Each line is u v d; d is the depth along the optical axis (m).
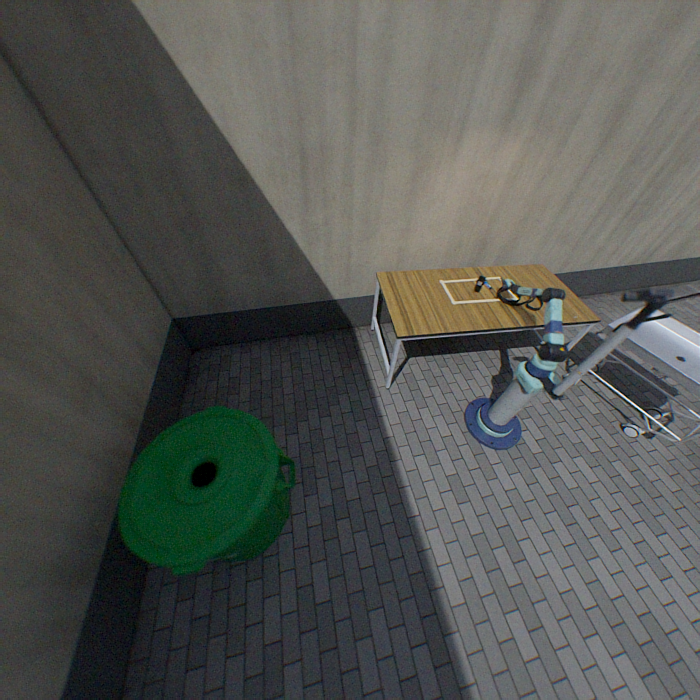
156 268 2.166
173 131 1.600
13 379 1.107
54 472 1.217
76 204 1.582
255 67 1.485
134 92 1.453
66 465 1.279
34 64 1.314
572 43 1.717
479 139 2.005
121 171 1.680
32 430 1.150
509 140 2.057
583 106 2.000
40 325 1.255
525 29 1.619
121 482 1.606
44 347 1.258
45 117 1.447
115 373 1.692
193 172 1.765
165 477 1.284
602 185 2.533
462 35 1.577
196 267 2.234
